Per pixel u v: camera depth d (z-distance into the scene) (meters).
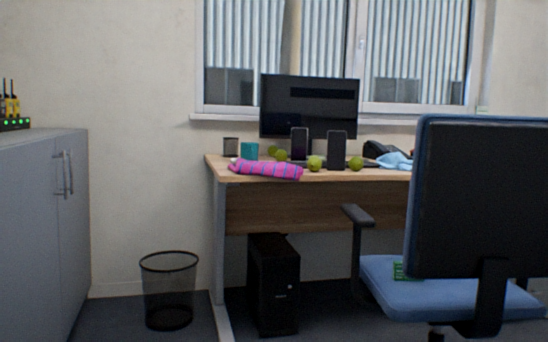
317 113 2.130
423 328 1.939
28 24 1.921
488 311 1.060
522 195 1.032
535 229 1.055
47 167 1.356
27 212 1.161
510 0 2.583
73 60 1.990
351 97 2.168
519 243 1.059
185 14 2.097
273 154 2.148
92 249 2.115
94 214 2.097
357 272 1.291
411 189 1.043
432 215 1.022
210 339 1.786
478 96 2.702
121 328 1.848
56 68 1.975
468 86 2.658
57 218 1.476
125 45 2.042
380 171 1.731
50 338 1.363
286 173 1.518
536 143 1.008
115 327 1.854
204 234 2.255
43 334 1.287
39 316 1.252
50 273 1.381
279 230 2.193
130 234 2.154
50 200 1.390
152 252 2.194
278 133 2.089
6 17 1.893
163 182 2.166
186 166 2.186
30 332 1.166
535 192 1.034
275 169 1.516
